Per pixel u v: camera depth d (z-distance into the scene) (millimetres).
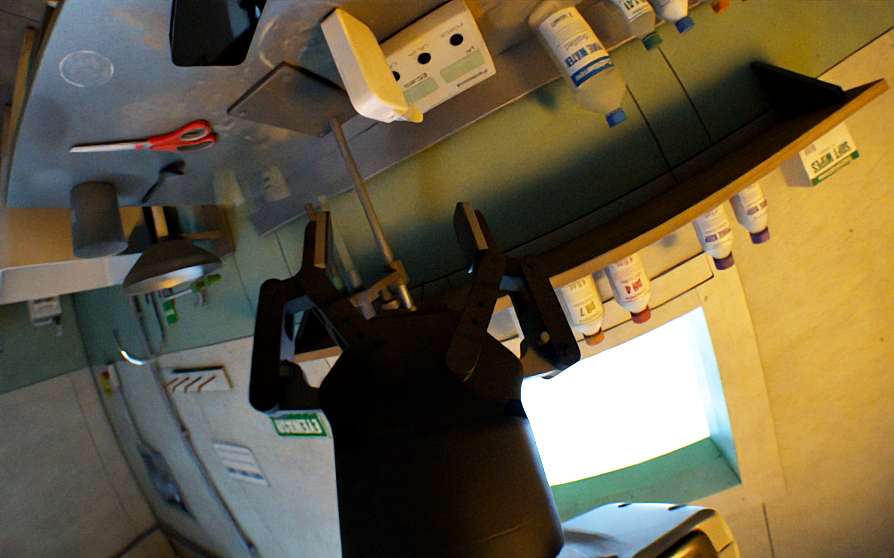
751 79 411
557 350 112
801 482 260
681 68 474
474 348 108
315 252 149
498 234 598
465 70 452
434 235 646
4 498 673
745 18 412
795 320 337
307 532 732
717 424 414
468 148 632
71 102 236
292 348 128
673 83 481
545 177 572
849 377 261
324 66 416
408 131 661
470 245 164
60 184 331
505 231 594
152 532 1151
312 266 142
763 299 375
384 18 371
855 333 270
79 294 1588
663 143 487
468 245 167
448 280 635
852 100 219
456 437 71
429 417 94
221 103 383
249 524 852
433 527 52
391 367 102
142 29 221
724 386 376
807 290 333
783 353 338
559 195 559
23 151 239
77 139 284
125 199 475
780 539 245
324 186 731
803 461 269
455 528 51
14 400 993
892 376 217
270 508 801
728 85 433
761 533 268
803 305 333
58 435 1106
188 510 1037
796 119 320
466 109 618
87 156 320
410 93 467
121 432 1376
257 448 822
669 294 455
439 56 421
